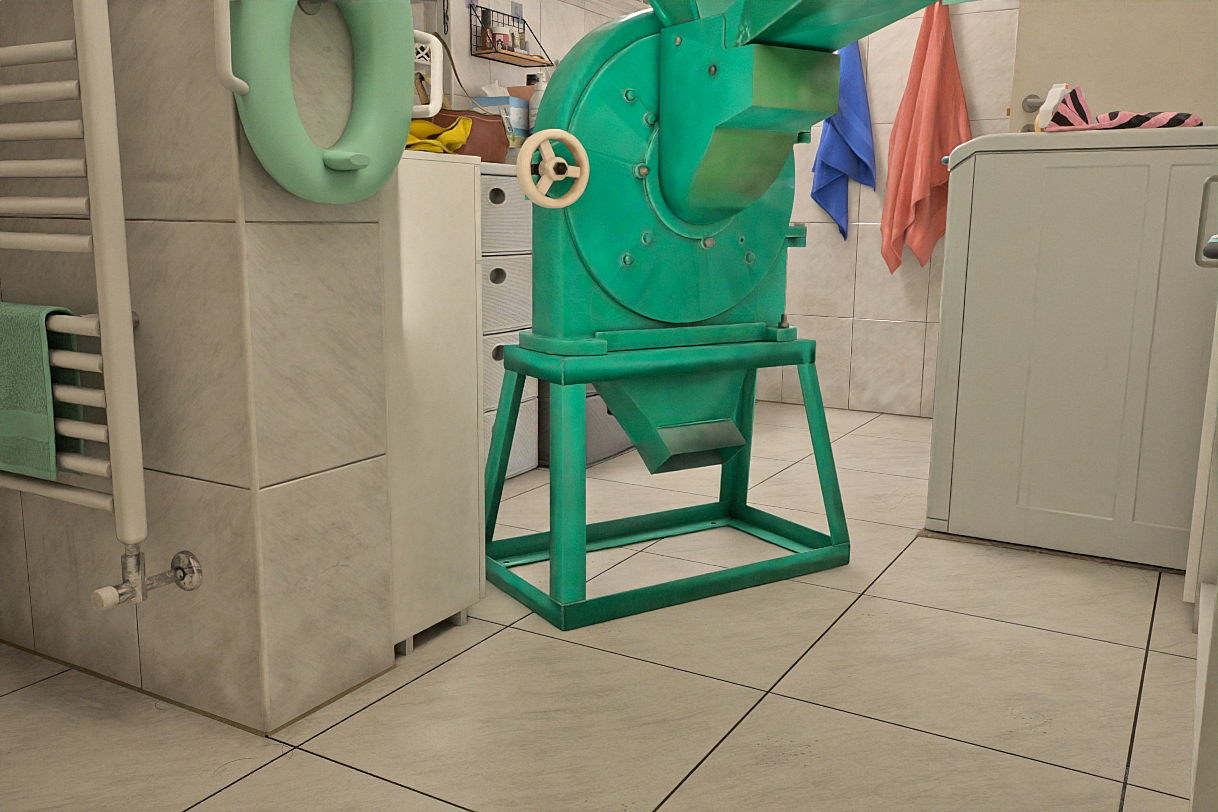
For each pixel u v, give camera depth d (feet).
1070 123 7.091
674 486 8.550
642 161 5.721
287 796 3.954
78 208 3.995
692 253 6.010
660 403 6.050
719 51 5.207
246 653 4.391
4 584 5.261
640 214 5.775
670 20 5.525
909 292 11.514
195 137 4.070
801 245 6.540
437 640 5.404
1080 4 9.807
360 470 4.735
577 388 5.620
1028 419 6.885
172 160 4.157
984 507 7.107
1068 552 6.925
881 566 6.637
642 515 7.185
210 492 4.351
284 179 4.030
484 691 4.832
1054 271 6.670
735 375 6.385
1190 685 4.998
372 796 3.957
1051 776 4.161
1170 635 5.595
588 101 5.539
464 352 5.351
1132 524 6.658
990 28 10.703
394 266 4.829
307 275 4.341
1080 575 6.520
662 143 5.684
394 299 4.851
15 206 4.194
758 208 6.239
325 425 4.516
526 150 5.245
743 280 6.297
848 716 4.632
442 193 5.075
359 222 4.580
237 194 4.001
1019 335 6.826
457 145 5.222
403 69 4.475
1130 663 5.234
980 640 5.489
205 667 4.545
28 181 4.652
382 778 4.088
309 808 3.875
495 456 6.213
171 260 4.252
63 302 4.660
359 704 4.693
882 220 11.351
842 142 11.412
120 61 4.221
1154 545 6.613
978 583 6.349
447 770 4.145
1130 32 9.681
